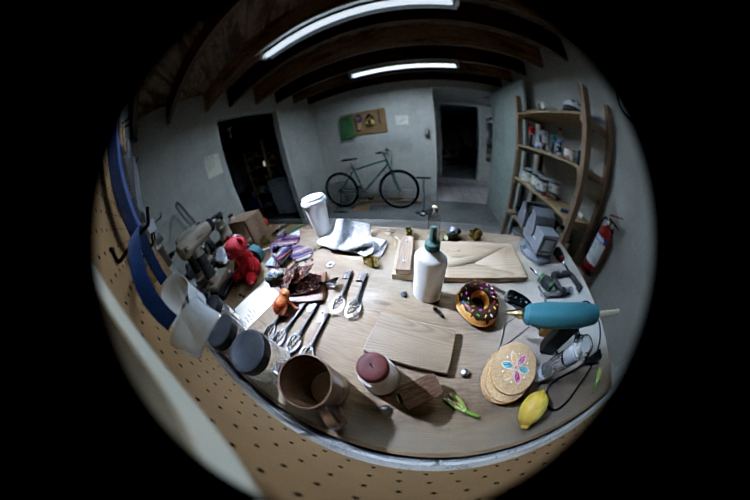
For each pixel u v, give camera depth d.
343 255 0.500
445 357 0.213
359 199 3.284
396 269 0.377
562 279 0.257
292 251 0.521
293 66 0.961
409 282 0.383
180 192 0.762
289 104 1.836
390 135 2.383
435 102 2.940
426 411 0.155
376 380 0.139
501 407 0.115
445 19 0.285
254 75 0.740
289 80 1.079
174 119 0.403
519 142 0.977
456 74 1.381
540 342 0.174
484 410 0.124
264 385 0.192
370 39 0.716
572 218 0.473
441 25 0.457
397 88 1.854
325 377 0.218
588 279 0.429
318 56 0.881
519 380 0.122
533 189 0.903
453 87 1.591
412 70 1.317
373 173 2.877
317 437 0.120
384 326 0.282
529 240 0.365
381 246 0.495
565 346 0.130
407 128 2.237
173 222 0.729
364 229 0.546
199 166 0.908
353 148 2.681
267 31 0.280
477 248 0.411
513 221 1.633
